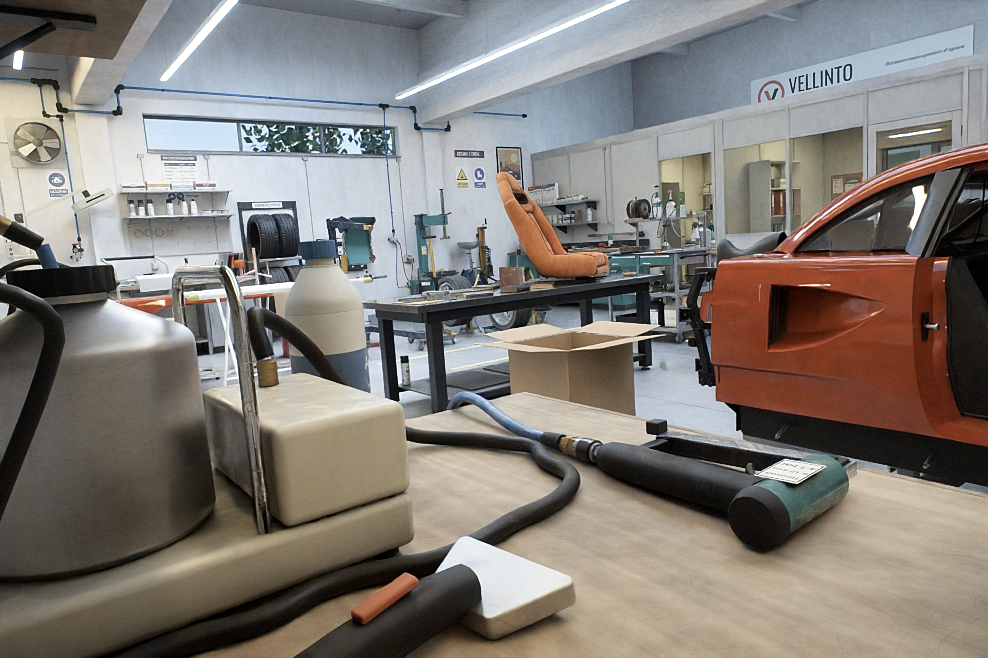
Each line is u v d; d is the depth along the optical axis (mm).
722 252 2816
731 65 11436
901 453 2018
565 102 12171
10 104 7331
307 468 454
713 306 2359
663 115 12689
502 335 3206
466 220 11037
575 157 10927
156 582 402
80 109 7671
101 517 404
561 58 7783
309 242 740
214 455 581
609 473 639
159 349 429
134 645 416
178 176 8384
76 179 7742
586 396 2846
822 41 10186
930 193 1987
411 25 10032
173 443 438
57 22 548
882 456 2065
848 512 533
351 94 9693
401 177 10266
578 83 12332
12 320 416
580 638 391
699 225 6949
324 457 461
